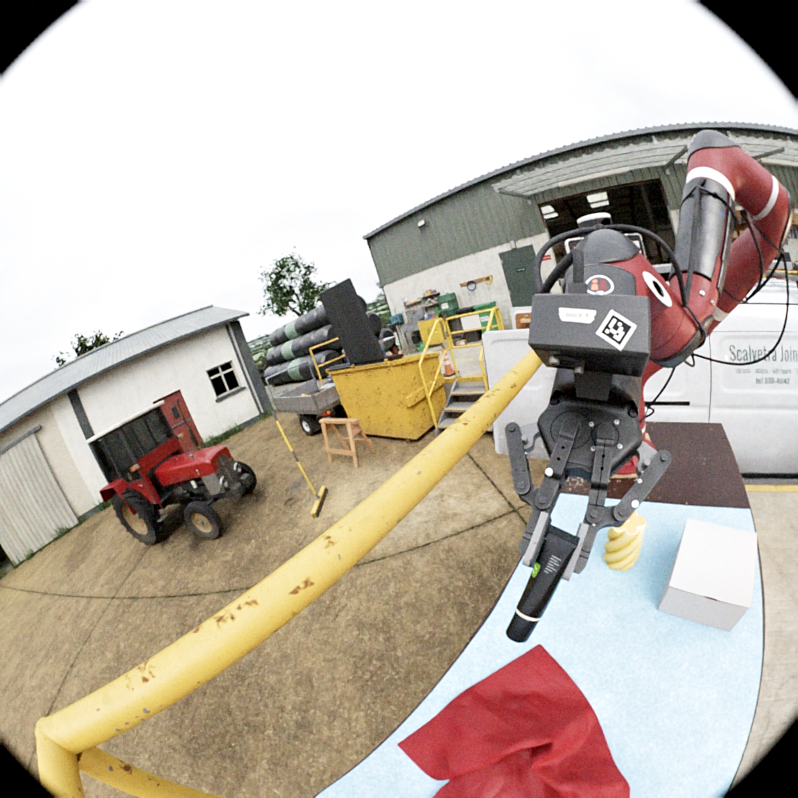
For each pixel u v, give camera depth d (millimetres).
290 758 862
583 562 146
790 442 660
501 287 6902
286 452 5844
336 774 767
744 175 125
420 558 2327
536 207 5337
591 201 10303
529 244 5904
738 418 965
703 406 1148
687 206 209
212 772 662
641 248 474
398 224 7937
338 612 1984
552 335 138
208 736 935
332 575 258
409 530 2712
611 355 121
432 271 8004
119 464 3301
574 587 403
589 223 467
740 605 147
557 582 142
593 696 216
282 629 1896
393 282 9090
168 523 4160
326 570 256
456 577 2020
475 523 2513
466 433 428
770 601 327
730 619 158
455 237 7014
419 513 2910
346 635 1760
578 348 129
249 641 193
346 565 271
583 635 314
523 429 222
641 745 107
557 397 213
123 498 3210
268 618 210
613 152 2458
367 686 1338
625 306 112
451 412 4698
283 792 624
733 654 120
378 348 3850
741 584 169
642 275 200
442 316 8202
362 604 2014
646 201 6327
